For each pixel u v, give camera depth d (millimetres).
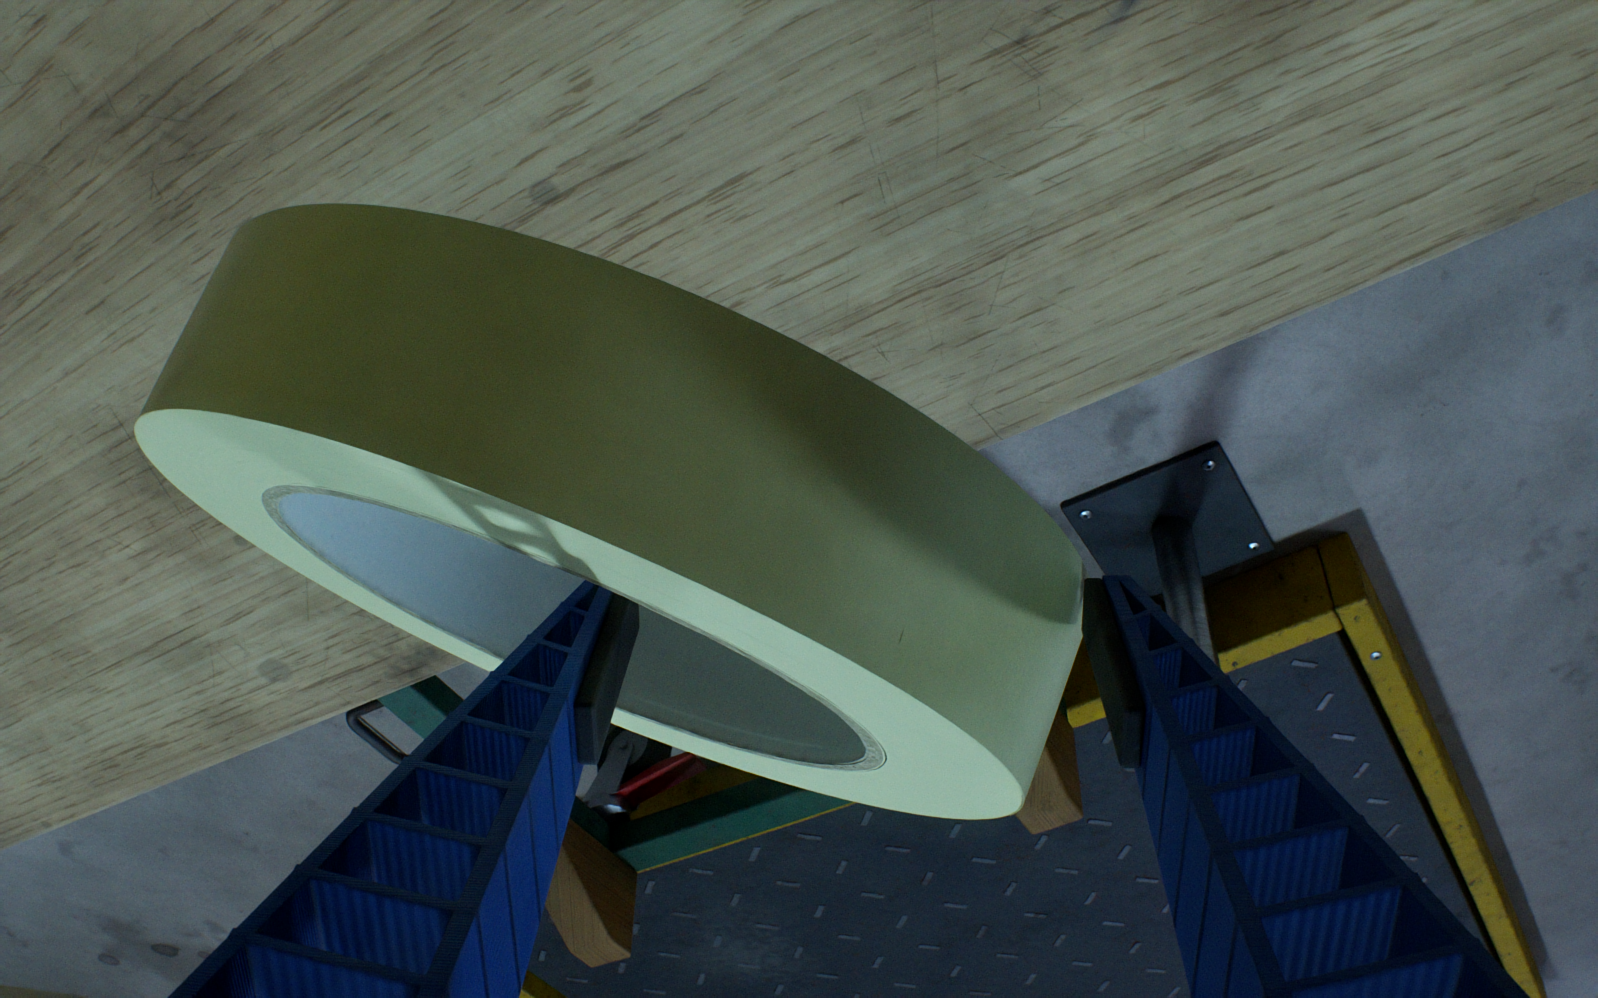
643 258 403
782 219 395
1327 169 379
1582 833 2159
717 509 147
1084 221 393
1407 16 349
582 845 1819
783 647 156
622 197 391
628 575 153
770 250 401
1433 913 108
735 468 148
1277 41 356
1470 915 2166
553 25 359
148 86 368
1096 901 2117
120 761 558
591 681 157
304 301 157
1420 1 346
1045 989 2287
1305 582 1721
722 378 149
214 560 482
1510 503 1702
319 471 163
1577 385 1582
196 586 491
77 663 520
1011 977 2261
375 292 154
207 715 536
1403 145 373
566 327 149
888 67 365
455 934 109
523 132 378
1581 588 1796
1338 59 358
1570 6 344
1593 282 1489
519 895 127
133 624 504
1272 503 1708
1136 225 393
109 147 380
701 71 367
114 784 568
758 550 147
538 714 152
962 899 2113
